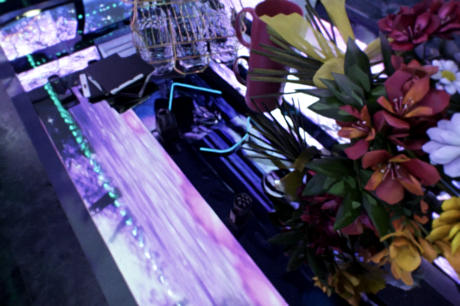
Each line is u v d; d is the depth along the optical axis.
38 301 0.780
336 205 0.293
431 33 0.242
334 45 0.312
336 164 0.239
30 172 1.022
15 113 1.189
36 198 0.962
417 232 0.217
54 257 0.850
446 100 0.188
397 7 0.981
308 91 0.266
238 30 0.487
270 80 0.384
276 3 0.442
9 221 0.912
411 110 0.205
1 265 0.833
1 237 0.881
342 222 0.222
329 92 0.259
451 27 0.241
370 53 0.308
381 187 0.211
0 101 1.229
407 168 0.201
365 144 0.216
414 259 0.205
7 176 1.010
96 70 0.430
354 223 0.284
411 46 0.255
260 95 0.421
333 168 0.237
